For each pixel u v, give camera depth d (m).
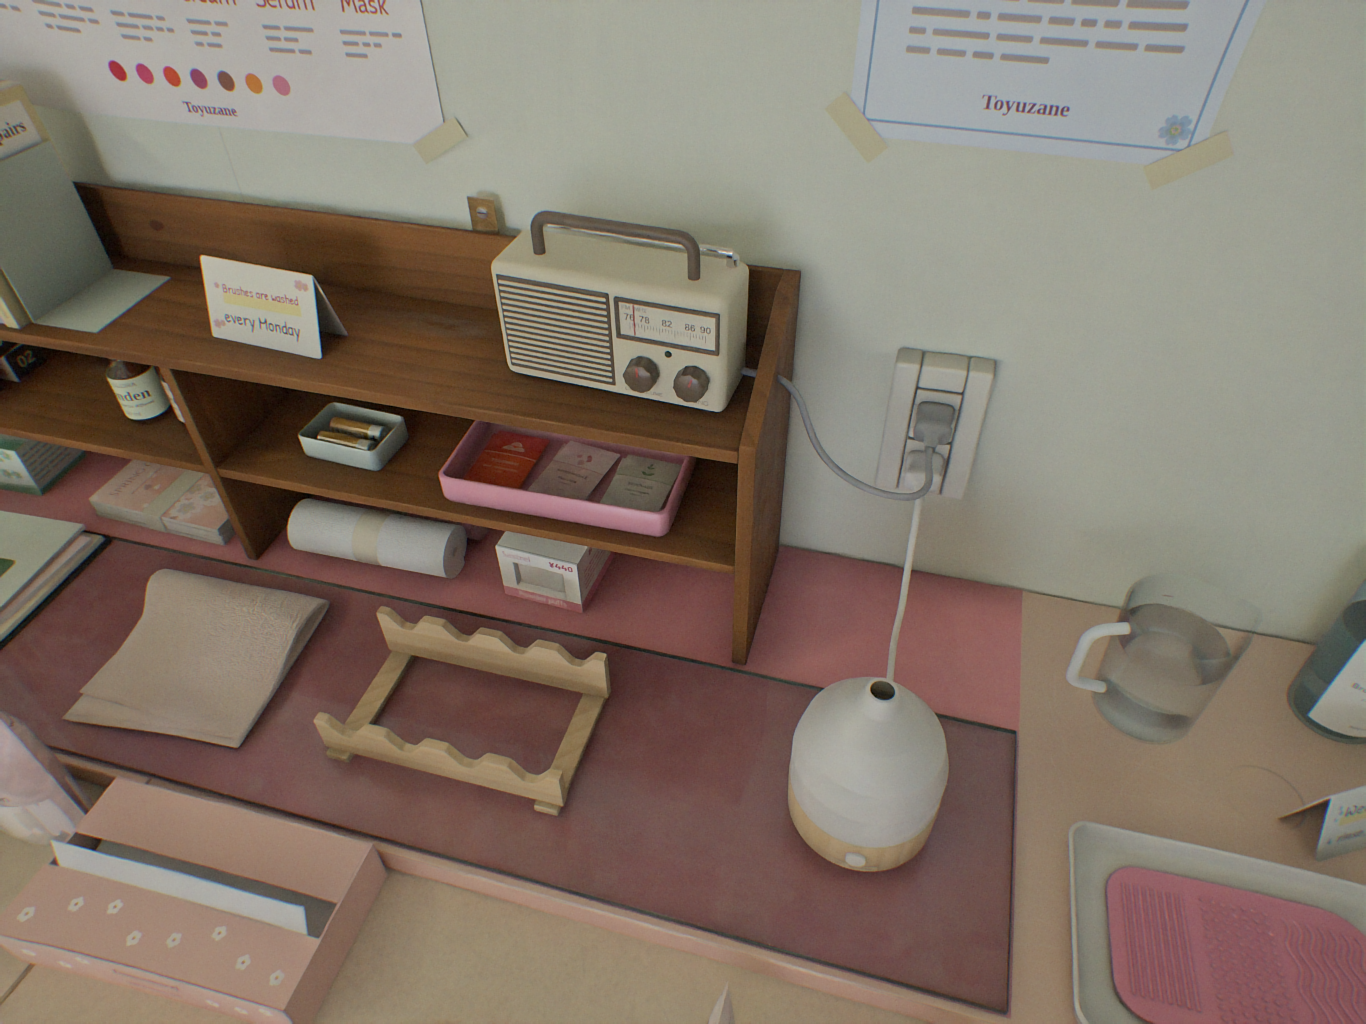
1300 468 0.679
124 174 0.805
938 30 0.558
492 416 0.663
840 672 0.763
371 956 0.633
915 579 0.836
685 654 0.780
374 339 0.733
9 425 0.848
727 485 0.767
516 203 0.716
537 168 0.692
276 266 0.799
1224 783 0.684
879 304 0.686
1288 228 0.578
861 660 0.771
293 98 0.709
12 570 0.839
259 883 0.643
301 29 0.671
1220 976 0.582
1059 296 0.646
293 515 0.848
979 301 0.664
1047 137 0.580
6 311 0.744
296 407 0.859
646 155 0.662
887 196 0.633
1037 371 0.687
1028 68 0.558
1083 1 0.529
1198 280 0.612
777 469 0.744
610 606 0.820
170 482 0.926
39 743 0.649
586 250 0.637
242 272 0.704
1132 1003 0.571
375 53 0.667
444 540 0.818
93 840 0.673
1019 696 0.743
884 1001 0.592
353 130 0.713
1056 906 0.622
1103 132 0.569
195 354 0.722
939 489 0.754
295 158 0.746
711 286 0.599
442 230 0.728
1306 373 0.633
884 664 0.768
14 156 0.724
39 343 0.750
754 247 0.684
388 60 0.668
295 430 0.833
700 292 0.594
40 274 0.758
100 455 0.992
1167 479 0.716
